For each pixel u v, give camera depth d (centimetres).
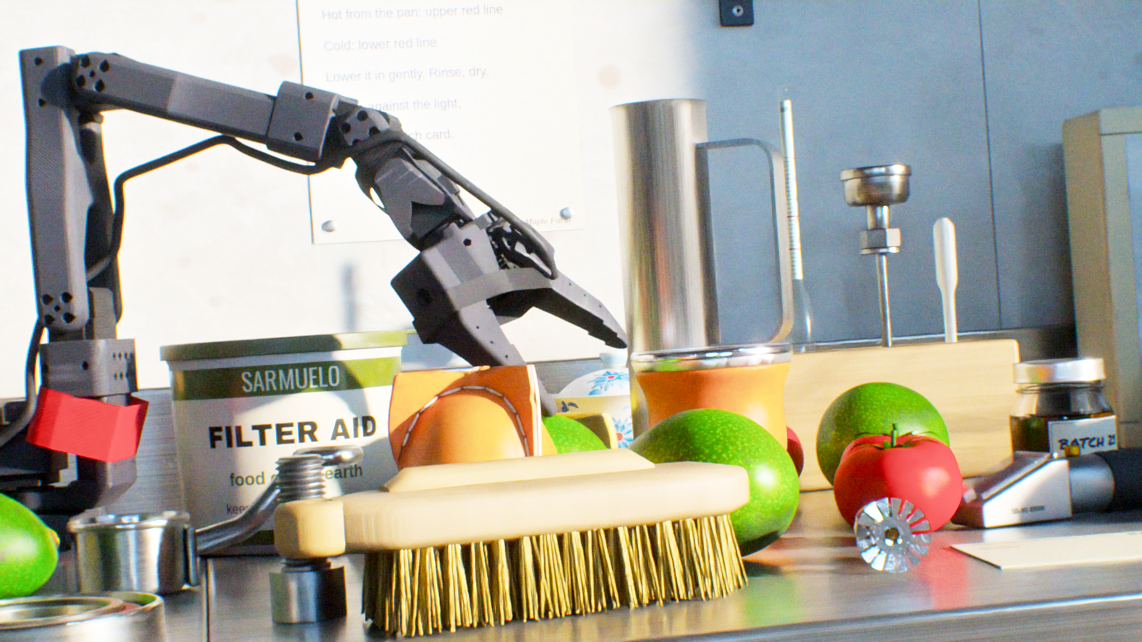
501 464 74.6
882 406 103.7
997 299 143.0
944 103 142.6
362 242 134.7
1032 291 143.5
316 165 94.7
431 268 92.2
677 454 84.8
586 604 73.3
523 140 136.7
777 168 104.8
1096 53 144.9
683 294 105.2
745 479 77.7
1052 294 143.8
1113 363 131.5
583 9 137.9
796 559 86.4
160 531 87.7
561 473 75.1
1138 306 131.4
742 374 96.1
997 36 143.5
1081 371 108.3
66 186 95.2
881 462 88.7
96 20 131.7
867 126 141.5
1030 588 73.0
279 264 133.6
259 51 133.7
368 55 134.9
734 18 139.2
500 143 136.4
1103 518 94.5
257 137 94.4
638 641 67.3
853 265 141.1
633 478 74.5
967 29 143.1
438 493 72.1
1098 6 145.0
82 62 95.4
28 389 95.6
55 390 95.5
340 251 134.4
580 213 137.4
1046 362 108.6
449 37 135.9
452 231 93.2
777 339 105.1
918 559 79.9
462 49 136.1
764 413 97.2
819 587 77.0
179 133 132.6
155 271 132.1
